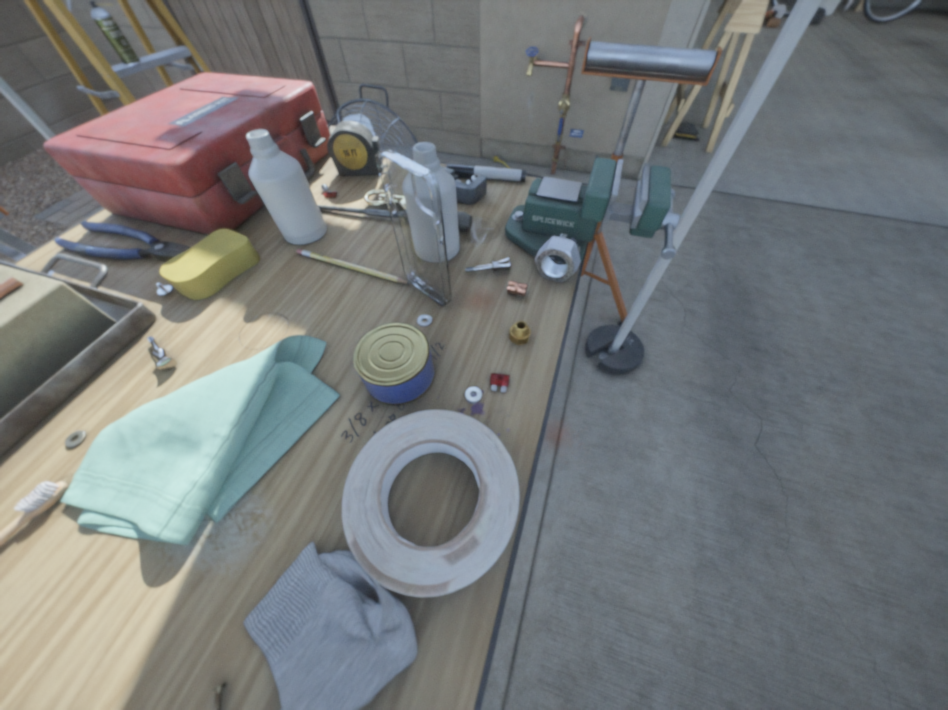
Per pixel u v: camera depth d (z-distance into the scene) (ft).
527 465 0.923
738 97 8.755
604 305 4.554
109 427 0.962
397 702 0.659
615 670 2.459
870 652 2.481
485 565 0.720
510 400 1.039
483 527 0.762
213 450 0.875
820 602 2.663
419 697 0.663
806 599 2.676
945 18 13.663
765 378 3.860
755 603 2.669
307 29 6.259
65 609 0.751
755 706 2.333
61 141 1.400
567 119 6.005
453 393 1.056
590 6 4.792
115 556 0.811
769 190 6.146
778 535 2.942
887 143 7.182
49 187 6.667
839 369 3.912
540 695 2.390
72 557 0.810
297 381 1.068
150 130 1.422
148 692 0.671
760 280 4.788
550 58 5.401
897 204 5.844
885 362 3.958
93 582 0.780
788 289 4.677
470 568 0.717
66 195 6.482
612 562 2.851
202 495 0.831
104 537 0.835
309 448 0.961
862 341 4.140
